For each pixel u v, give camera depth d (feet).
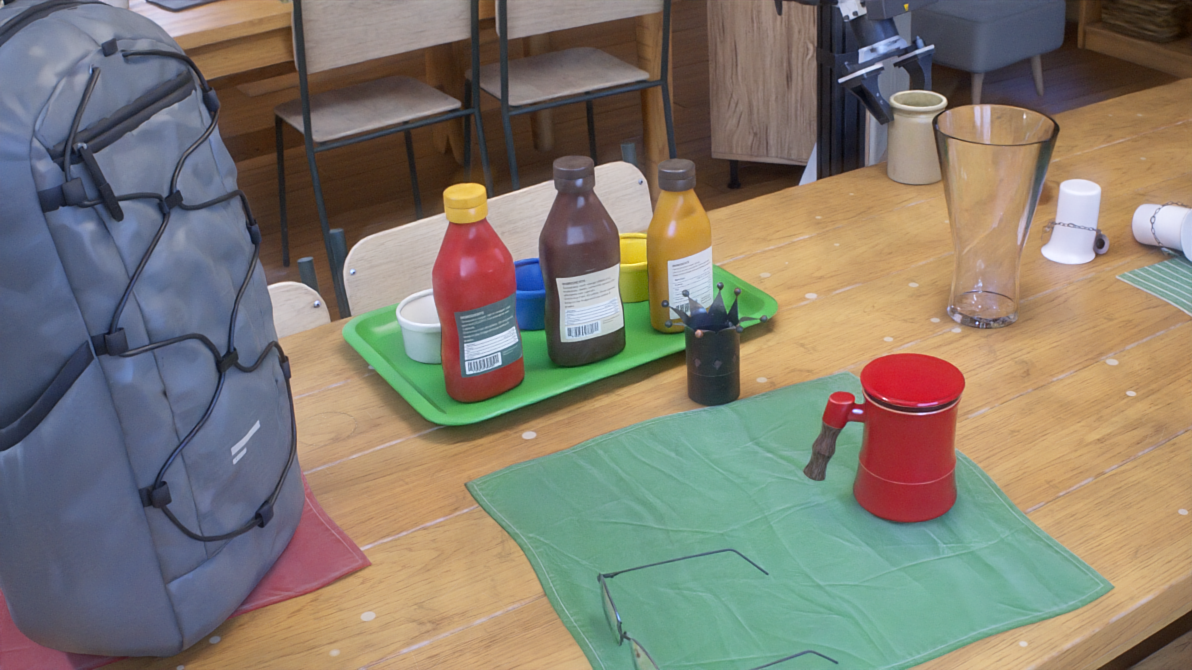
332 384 4.496
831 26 7.035
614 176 5.842
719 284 4.255
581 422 4.187
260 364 3.329
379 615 3.402
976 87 14.021
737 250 5.261
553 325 4.409
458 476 3.956
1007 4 13.864
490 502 3.823
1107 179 5.742
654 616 3.341
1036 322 4.597
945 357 4.416
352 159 14.080
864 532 3.594
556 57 11.542
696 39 17.450
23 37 2.746
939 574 3.411
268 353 3.378
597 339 4.448
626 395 4.318
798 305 4.822
